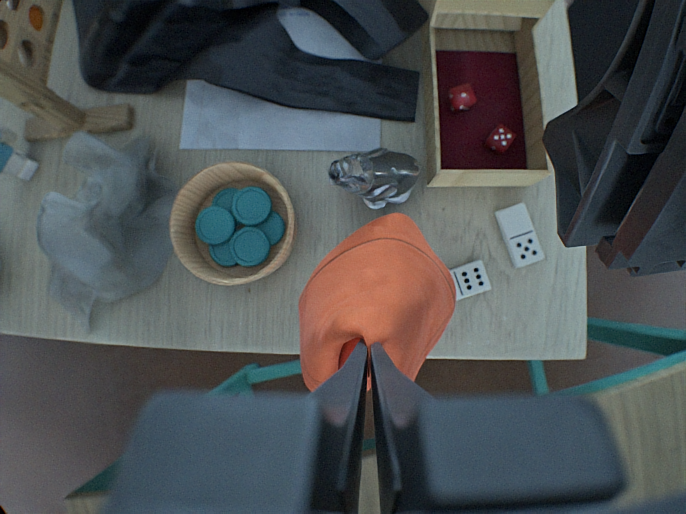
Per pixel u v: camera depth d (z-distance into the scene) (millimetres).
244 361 1027
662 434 321
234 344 290
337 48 309
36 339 1040
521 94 299
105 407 1020
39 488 1000
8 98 235
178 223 270
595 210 131
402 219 239
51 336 293
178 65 305
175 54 309
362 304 160
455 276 285
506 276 292
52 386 1027
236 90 287
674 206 98
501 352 287
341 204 298
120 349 1034
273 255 291
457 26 291
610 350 1012
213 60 280
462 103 284
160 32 310
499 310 289
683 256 118
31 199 303
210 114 305
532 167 286
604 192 125
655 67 86
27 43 240
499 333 288
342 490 57
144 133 306
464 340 288
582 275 291
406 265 195
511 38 305
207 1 311
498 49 304
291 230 262
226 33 290
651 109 93
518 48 299
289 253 287
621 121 103
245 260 279
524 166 295
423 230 296
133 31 295
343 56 308
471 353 287
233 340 291
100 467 1005
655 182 101
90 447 1011
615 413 324
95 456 1008
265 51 285
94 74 295
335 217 297
